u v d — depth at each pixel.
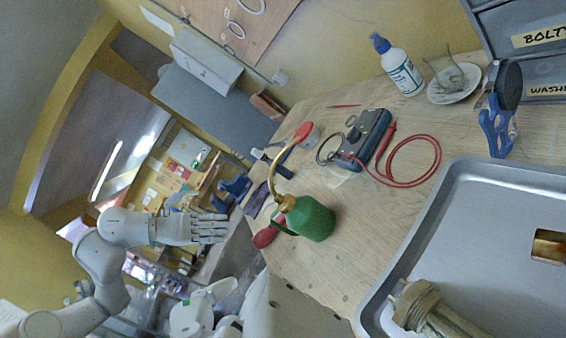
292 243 0.493
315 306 0.119
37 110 1.449
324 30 0.545
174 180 4.186
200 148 4.079
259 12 0.538
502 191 0.171
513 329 0.104
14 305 0.945
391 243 0.280
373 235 0.316
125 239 0.387
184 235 0.445
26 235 1.496
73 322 0.335
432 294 0.159
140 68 3.543
